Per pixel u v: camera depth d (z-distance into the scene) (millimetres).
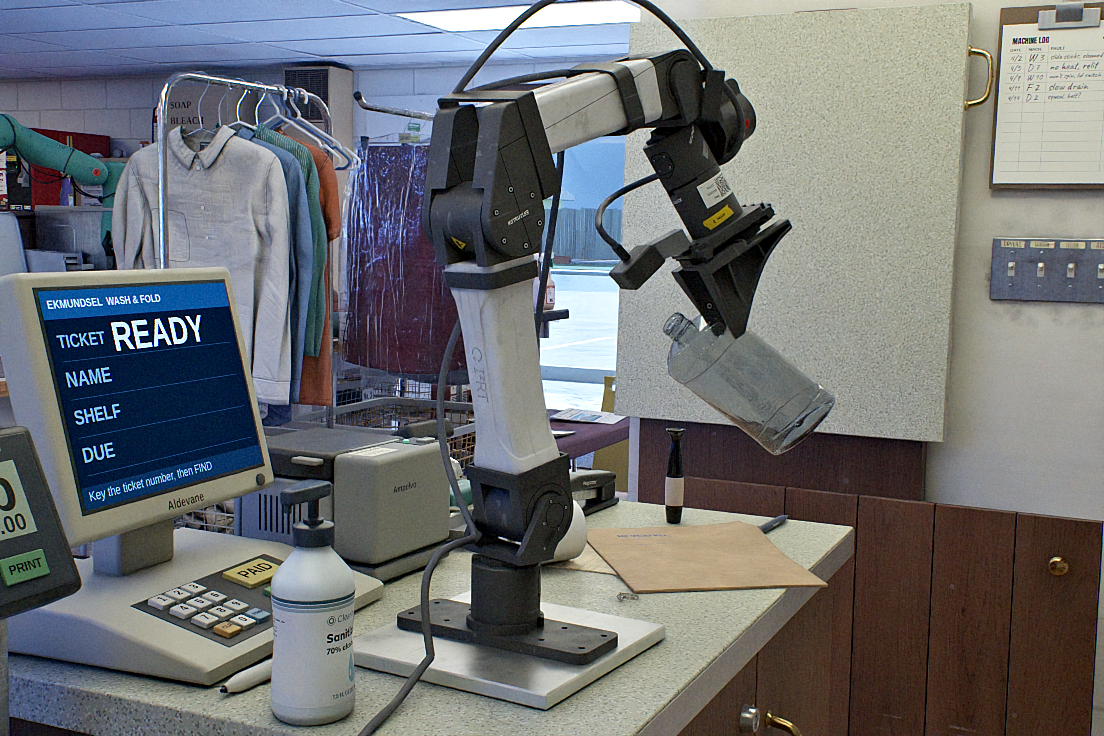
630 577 1400
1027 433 2388
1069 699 2298
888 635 2430
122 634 1079
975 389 2419
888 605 2424
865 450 2468
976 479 2434
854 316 2423
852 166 2411
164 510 1192
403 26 6459
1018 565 2314
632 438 2720
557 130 1118
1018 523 2308
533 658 1102
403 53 7434
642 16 2625
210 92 8143
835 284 2435
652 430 2647
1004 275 2374
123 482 1149
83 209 6488
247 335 3177
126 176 3302
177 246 3278
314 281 3270
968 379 2423
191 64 8212
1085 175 2293
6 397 3253
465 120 1098
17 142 3598
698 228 1262
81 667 1105
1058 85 2299
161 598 1144
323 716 980
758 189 2488
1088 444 2346
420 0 5671
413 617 1178
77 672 1092
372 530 1343
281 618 977
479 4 5764
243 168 3156
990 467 2421
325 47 7271
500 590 1128
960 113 2327
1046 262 2342
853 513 2438
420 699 1041
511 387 1110
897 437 2401
